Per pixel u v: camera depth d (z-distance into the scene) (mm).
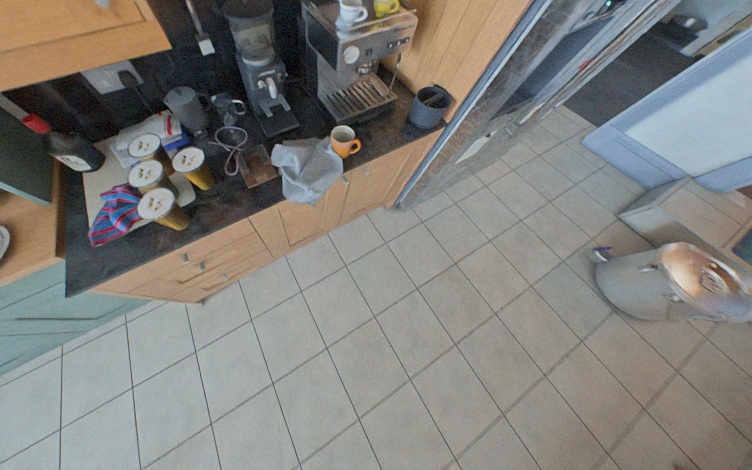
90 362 1285
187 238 721
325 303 1440
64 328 1117
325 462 1100
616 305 1423
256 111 942
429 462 1102
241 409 1192
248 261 1206
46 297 864
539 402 1213
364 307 1431
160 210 617
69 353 1305
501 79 779
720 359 1310
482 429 1160
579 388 1242
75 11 447
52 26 448
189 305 1430
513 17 651
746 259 1371
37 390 1224
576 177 1925
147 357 1298
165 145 875
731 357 1315
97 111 882
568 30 639
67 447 1119
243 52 797
